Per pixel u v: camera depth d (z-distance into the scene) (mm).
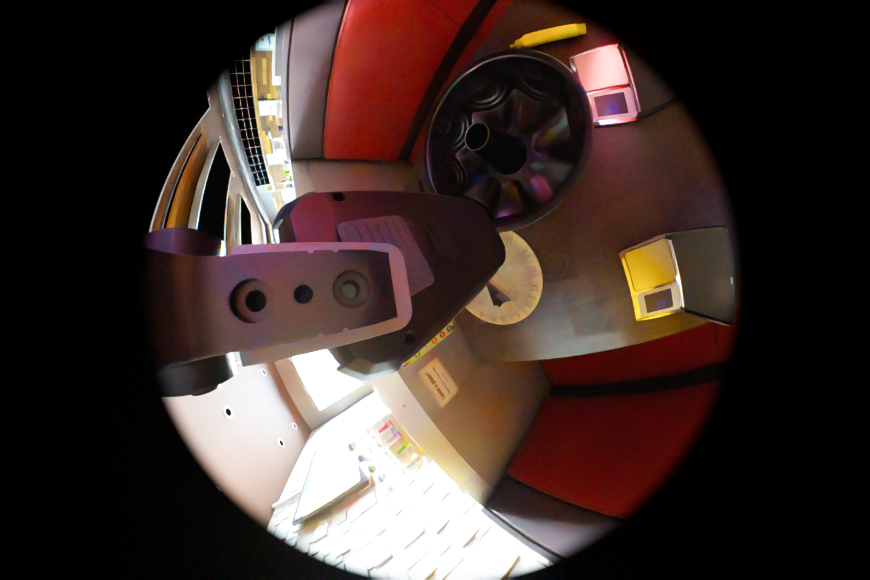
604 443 235
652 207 113
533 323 317
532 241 264
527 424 500
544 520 152
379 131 518
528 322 326
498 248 117
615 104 86
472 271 78
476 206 121
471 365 498
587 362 468
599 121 112
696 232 64
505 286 332
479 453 369
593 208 174
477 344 482
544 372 679
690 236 73
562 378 568
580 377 501
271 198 5456
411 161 766
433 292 57
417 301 51
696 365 160
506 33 107
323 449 1385
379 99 391
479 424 417
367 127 474
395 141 605
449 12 160
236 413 897
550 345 301
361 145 534
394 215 55
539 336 315
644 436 165
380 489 747
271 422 1410
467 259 78
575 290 234
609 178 142
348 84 291
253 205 4022
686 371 187
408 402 349
